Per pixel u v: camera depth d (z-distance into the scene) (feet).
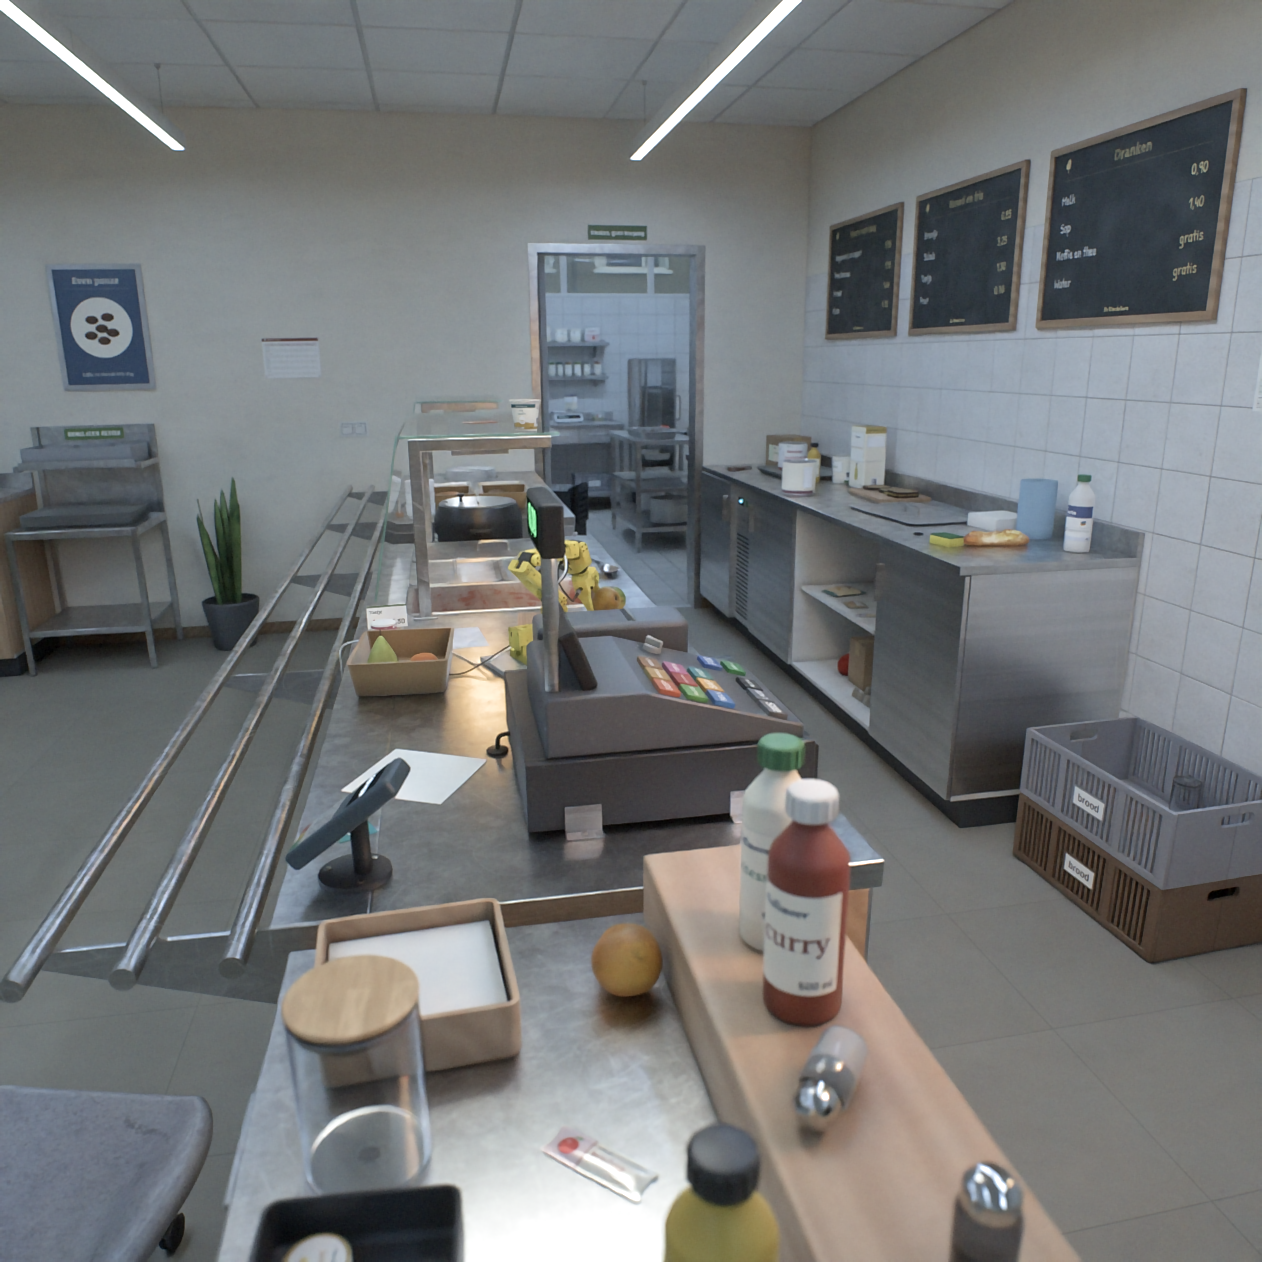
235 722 13.716
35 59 12.991
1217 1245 5.424
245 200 16.215
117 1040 7.223
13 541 15.289
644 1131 2.575
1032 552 10.203
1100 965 8.027
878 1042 2.501
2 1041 7.200
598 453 34.123
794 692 14.755
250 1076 6.859
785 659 14.968
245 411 17.116
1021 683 10.042
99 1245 3.888
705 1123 2.600
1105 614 10.018
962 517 12.393
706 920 3.063
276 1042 2.923
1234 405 8.608
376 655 5.989
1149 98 9.353
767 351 18.649
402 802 4.533
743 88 15.104
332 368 17.207
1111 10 9.772
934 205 13.475
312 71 13.912
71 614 16.780
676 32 12.464
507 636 7.256
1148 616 9.880
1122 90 9.712
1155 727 9.467
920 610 10.551
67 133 15.438
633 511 28.215
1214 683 9.052
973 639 9.787
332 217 16.548
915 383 14.454
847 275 16.476
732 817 4.336
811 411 18.588
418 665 5.914
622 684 4.252
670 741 4.233
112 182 15.754
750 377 18.722
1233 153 8.333
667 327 33.410
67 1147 4.503
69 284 16.005
